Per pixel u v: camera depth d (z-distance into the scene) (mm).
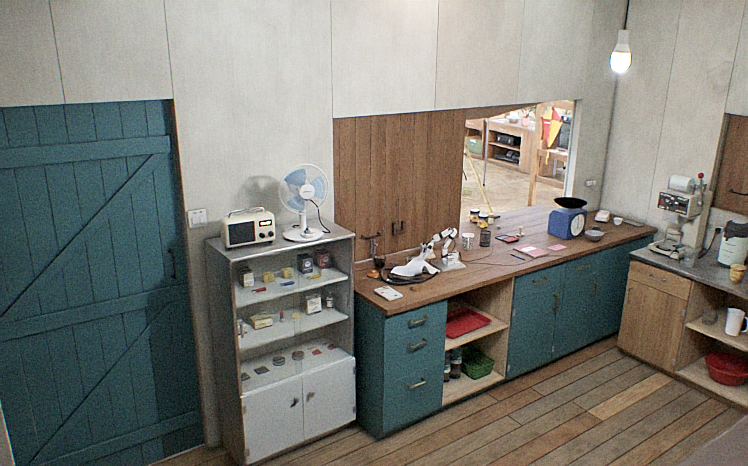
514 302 4367
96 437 3442
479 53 4268
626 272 5189
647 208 5305
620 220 5243
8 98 2697
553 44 4694
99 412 3411
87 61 2839
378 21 3710
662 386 4714
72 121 2926
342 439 3989
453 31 4076
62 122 2902
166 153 3216
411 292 3845
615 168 5475
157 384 3574
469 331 4281
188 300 3543
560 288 4664
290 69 3455
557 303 4624
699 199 4629
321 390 3795
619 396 4565
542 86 4752
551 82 4802
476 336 4250
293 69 3466
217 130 3301
